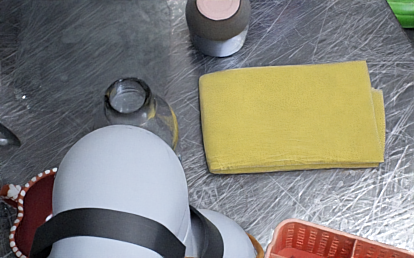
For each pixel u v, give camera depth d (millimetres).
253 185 970
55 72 1028
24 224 923
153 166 495
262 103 989
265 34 1044
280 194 965
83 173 491
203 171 977
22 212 889
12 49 1041
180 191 504
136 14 1057
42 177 904
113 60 1033
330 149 966
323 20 1051
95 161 493
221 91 990
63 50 1039
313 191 966
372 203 960
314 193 965
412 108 1004
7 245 947
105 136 508
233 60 1031
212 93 993
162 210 484
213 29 979
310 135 974
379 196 963
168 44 1041
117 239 464
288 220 844
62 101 1013
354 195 964
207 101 991
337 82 997
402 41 1038
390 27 1046
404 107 1004
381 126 982
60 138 995
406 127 995
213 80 1000
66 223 475
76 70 1029
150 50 1038
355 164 971
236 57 1033
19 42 1044
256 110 985
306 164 972
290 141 971
